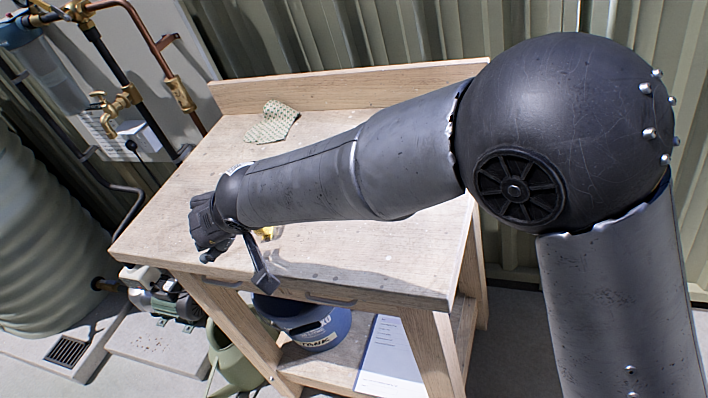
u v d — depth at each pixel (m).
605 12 0.855
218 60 1.316
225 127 1.198
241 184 0.433
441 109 0.229
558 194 0.180
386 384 1.215
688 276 1.303
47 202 1.778
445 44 1.039
